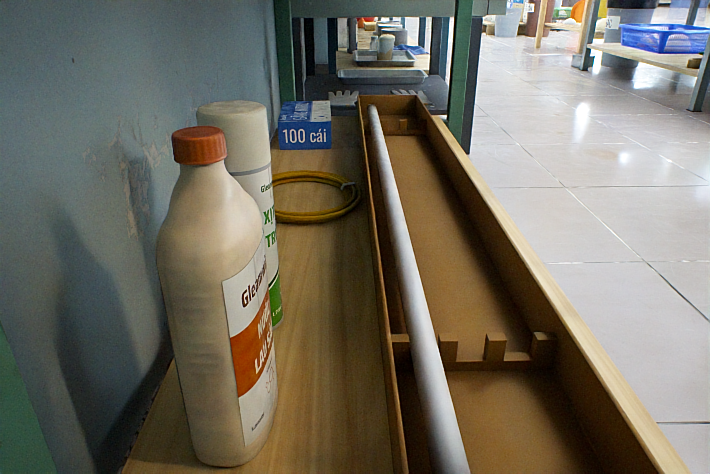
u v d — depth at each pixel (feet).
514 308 1.907
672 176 4.930
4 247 1.027
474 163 5.306
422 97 5.802
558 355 1.554
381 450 1.348
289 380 1.586
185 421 1.440
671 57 8.642
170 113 2.011
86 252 1.350
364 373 1.613
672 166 5.196
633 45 10.194
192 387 1.174
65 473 1.237
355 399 1.513
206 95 2.535
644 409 1.473
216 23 2.751
